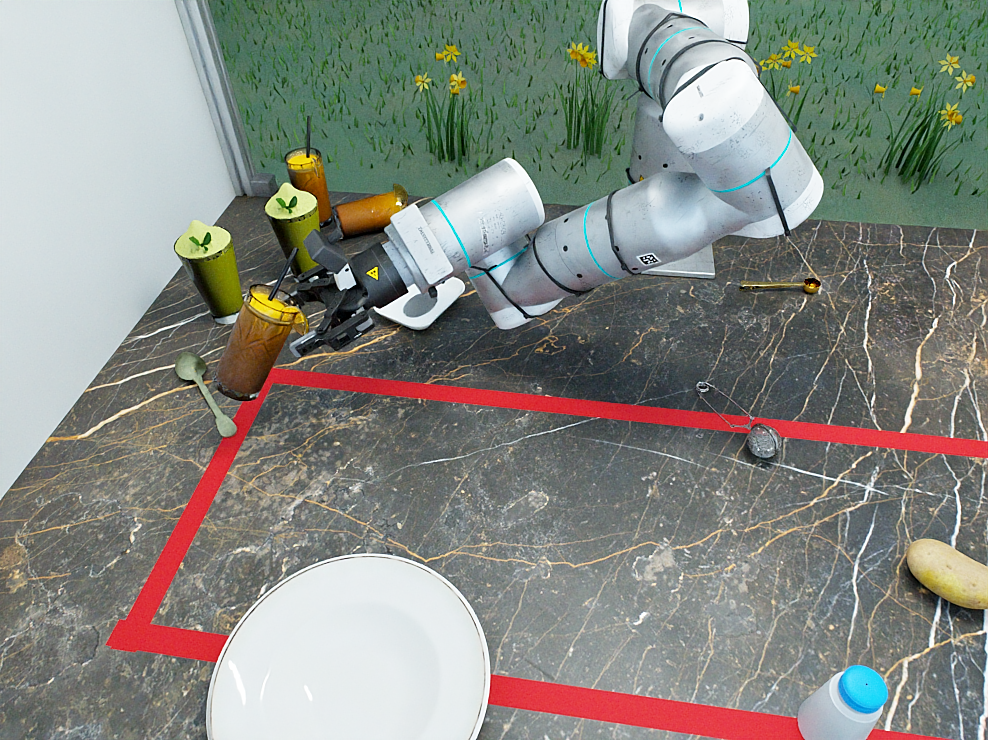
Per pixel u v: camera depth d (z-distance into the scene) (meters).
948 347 1.094
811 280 1.201
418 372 1.088
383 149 3.118
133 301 1.177
